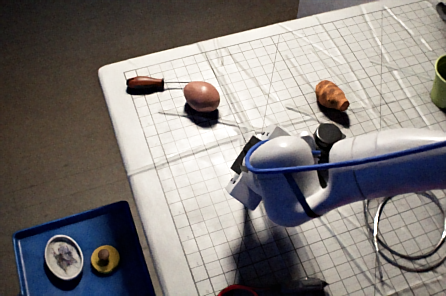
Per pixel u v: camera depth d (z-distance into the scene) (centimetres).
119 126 107.4
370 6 129.1
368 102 112.3
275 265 91.8
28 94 232.7
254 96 112.5
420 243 94.6
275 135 83.7
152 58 117.9
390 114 110.6
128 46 249.8
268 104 111.4
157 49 249.1
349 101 112.3
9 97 231.6
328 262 92.3
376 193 58.2
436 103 111.7
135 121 108.2
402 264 92.3
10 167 211.8
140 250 118.1
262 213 97.3
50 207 202.4
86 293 114.1
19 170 211.1
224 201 98.5
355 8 128.5
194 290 89.0
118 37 253.0
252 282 90.0
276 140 63.6
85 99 231.8
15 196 204.6
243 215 97.0
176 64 117.0
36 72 239.9
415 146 54.7
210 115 109.4
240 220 96.4
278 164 62.0
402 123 109.4
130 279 116.2
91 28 256.1
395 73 117.1
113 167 213.0
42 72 240.0
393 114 110.7
